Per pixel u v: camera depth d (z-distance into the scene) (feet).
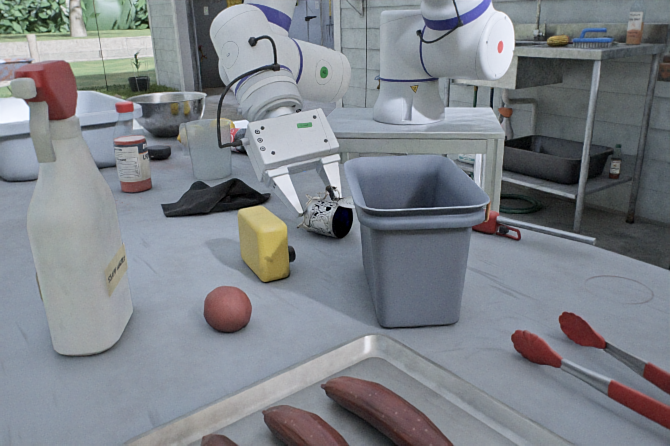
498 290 2.214
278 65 2.895
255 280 2.358
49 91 1.613
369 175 2.355
